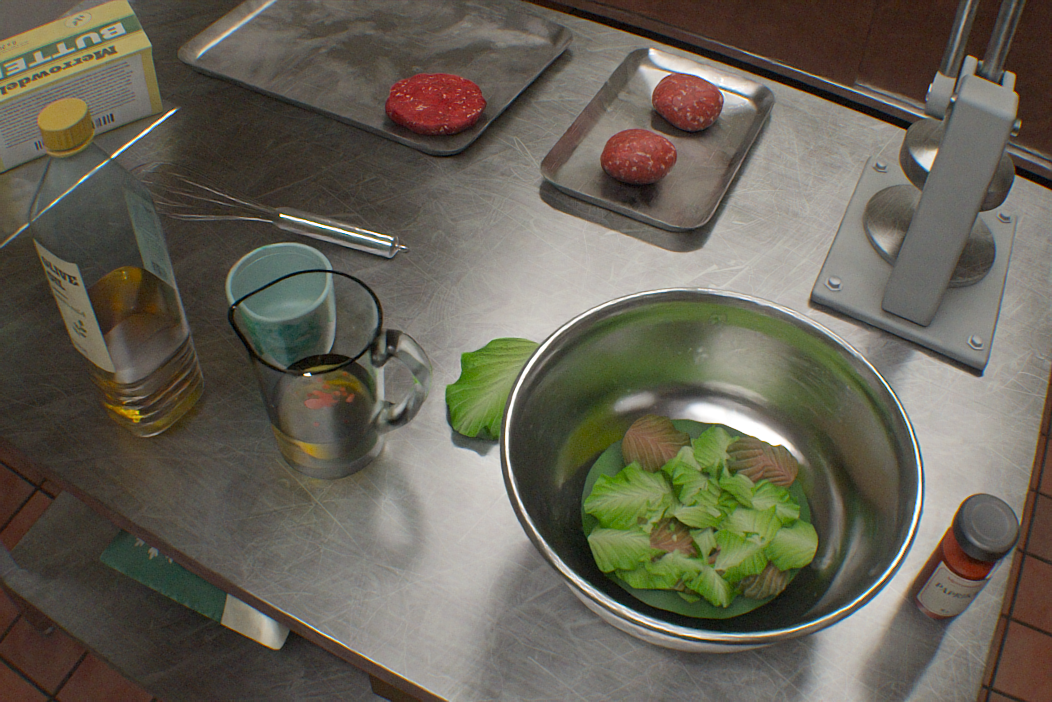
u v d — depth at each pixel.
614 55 1.132
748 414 0.767
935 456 0.785
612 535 0.676
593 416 0.753
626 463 0.720
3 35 2.632
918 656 0.669
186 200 0.945
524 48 1.128
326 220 0.895
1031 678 1.589
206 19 1.163
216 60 1.098
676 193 0.973
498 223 0.938
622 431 0.761
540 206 0.956
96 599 1.412
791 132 1.055
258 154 0.993
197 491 0.736
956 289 0.892
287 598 0.683
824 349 0.719
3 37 2.635
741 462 0.713
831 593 0.658
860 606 0.572
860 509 0.691
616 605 0.567
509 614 0.685
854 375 0.706
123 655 1.357
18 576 1.423
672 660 0.667
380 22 1.156
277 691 1.343
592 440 0.750
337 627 0.672
